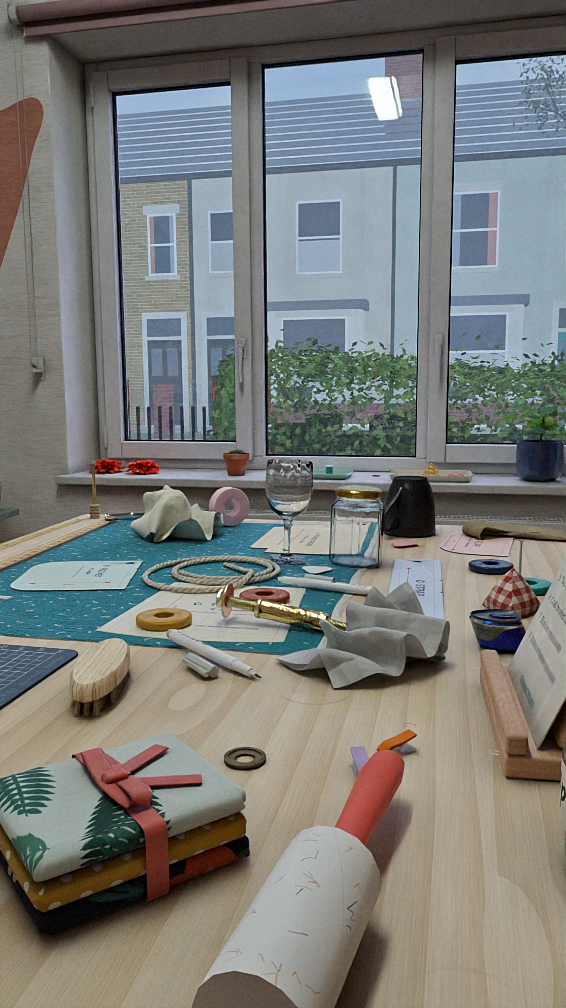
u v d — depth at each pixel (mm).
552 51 2500
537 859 426
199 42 2650
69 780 434
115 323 2912
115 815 398
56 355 2732
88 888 372
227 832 415
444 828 456
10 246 2708
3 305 2747
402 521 1306
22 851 377
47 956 356
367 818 412
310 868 342
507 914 382
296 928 306
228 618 863
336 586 964
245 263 2775
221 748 558
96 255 2912
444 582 1015
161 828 389
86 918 375
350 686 670
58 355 2730
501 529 1336
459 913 383
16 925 377
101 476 2730
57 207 2666
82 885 370
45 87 2598
